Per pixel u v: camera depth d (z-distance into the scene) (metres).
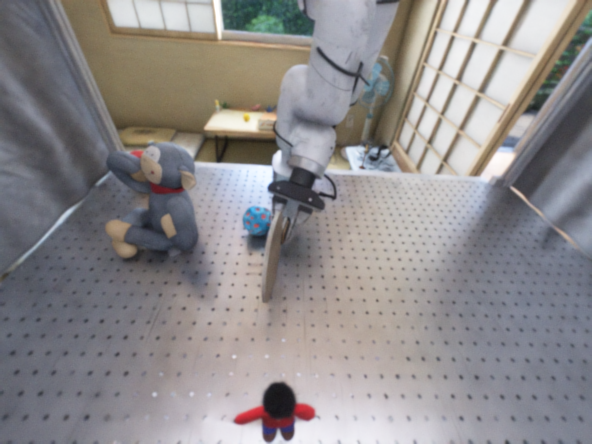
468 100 1.383
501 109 1.169
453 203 0.722
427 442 0.327
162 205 0.496
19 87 0.476
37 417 0.321
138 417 0.327
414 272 0.530
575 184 0.630
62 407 0.330
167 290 0.463
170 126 2.552
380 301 0.474
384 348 0.411
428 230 0.630
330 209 0.666
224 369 0.374
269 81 2.287
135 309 0.433
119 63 2.171
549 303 0.495
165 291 0.461
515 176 0.778
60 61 0.563
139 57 2.143
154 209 0.508
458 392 0.371
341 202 0.692
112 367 0.367
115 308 0.432
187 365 0.375
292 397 0.232
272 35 2.120
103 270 0.488
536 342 0.435
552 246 0.615
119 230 0.471
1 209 0.453
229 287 0.476
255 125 2.088
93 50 2.104
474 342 0.429
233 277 0.493
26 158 0.500
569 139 0.653
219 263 0.515
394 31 2.052
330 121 0.438
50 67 0.538
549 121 0.665
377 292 0.488
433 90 1.718
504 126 1.145
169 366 0.372
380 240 0.593
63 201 0.587
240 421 0.264
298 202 0.516
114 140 0.692
